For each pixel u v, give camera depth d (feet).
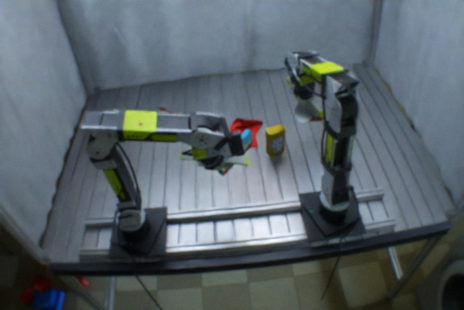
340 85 2.525
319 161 4.247
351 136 2.923
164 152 4.565
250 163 4.315
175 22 5.037
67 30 4.779
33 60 3.831
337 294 5.622
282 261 3.457
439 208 3.567
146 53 5.390
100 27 4.960
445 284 4.187
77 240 3.677
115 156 2.807
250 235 3.610
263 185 4.110
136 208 3.142
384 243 3.411
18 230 3.060
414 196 3.732
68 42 4.927
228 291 5.872
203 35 5.258
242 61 5.614
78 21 4.827
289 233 3.471
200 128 2.580
